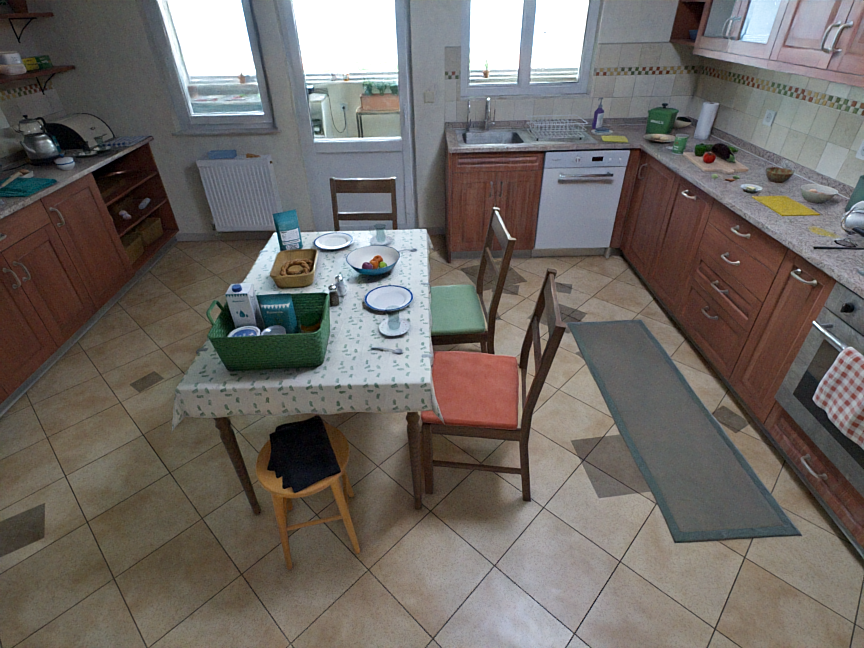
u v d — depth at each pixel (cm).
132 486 206.2
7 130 308.1
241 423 236.1
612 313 312.1
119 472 212.5
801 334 192.0
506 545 181.0
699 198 262.2
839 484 176.8
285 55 347.3
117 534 187.6
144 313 322.2
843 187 233.2
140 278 363.8
